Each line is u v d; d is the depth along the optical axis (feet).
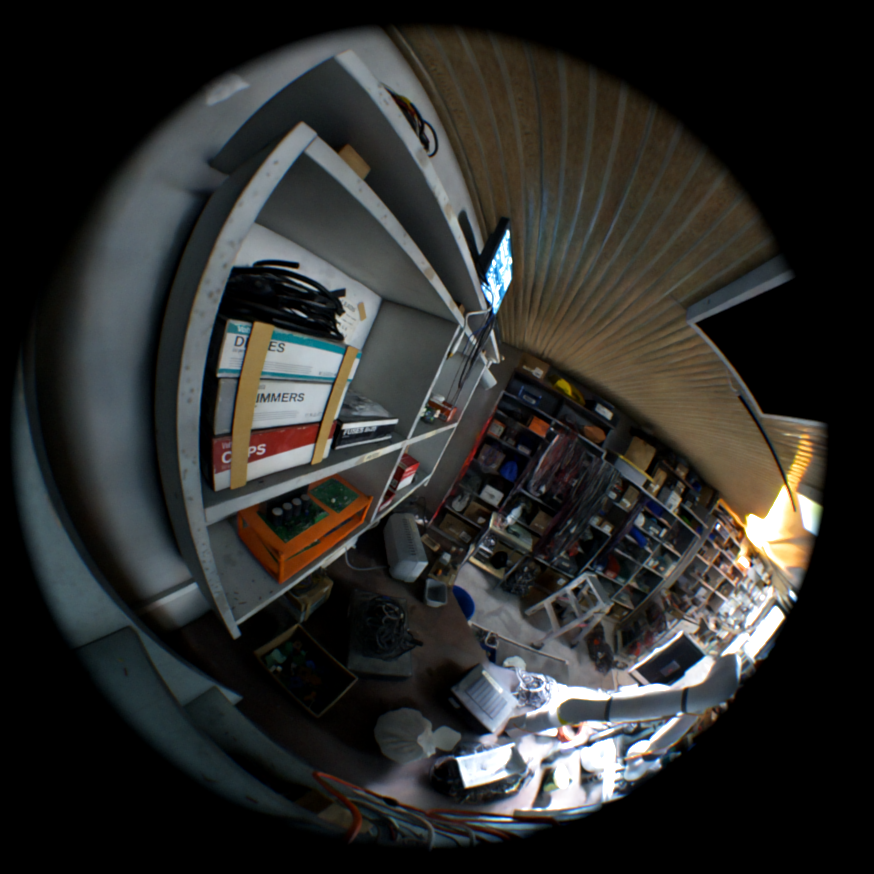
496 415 8.470
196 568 0.565
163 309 0.455
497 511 7.899
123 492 0.480
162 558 0.749
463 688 1.420
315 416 0.830
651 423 5.114
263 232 0.640
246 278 0.394
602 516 6.551
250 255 0.668
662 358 2.215
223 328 0.381
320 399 0.810
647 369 2.882
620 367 3.714
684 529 5.154
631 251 1.116
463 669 1.826
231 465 0.548
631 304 1.847
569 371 6.607
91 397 0.248
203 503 0.466
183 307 0.281
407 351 1.661
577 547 6.668
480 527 8.081
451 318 1.423
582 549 6.691
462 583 6.752
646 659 1.157
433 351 1.588
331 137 0.229
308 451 0.885
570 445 6.518
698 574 3.858
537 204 1.337
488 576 7.471
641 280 1.349
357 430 1.211
